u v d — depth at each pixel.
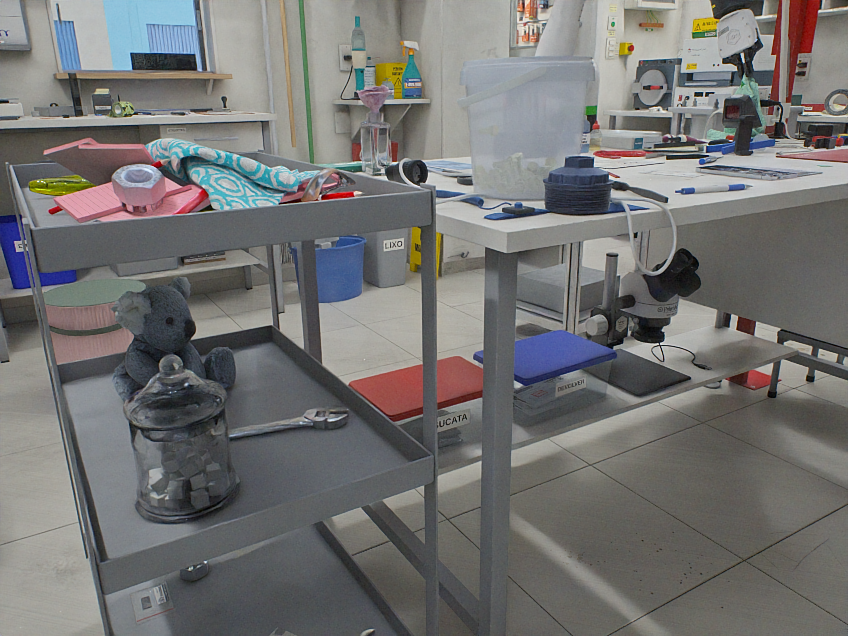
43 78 2.811
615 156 1.567
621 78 4.425
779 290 1.622
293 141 3.332
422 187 0.793
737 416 2.076
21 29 2.720
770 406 2.138
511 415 0.907
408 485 0.873
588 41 3.152
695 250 1.802
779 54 1.984
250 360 1.297
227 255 3.276
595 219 0.836
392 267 3.427
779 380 2.312
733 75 3.849
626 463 1.825
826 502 1.648
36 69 2.791
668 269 1.639
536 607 1.325
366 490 0.840
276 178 0.810
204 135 2.705
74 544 1.529
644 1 4.254
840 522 1.574
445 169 1.353
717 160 1.454
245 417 1.071
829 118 3.189
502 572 0.983
